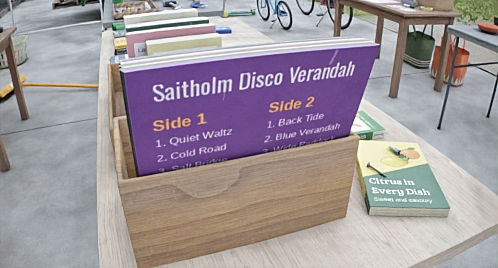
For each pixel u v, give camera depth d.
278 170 0.536
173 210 0.505
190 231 0.532
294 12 6.211
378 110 1.019
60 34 5.246
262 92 0.448
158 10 2.376
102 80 1.240
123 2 2.624
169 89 0.400
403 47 2.808
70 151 2.288
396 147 0.802
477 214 0.624
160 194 0.486
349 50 0.447
